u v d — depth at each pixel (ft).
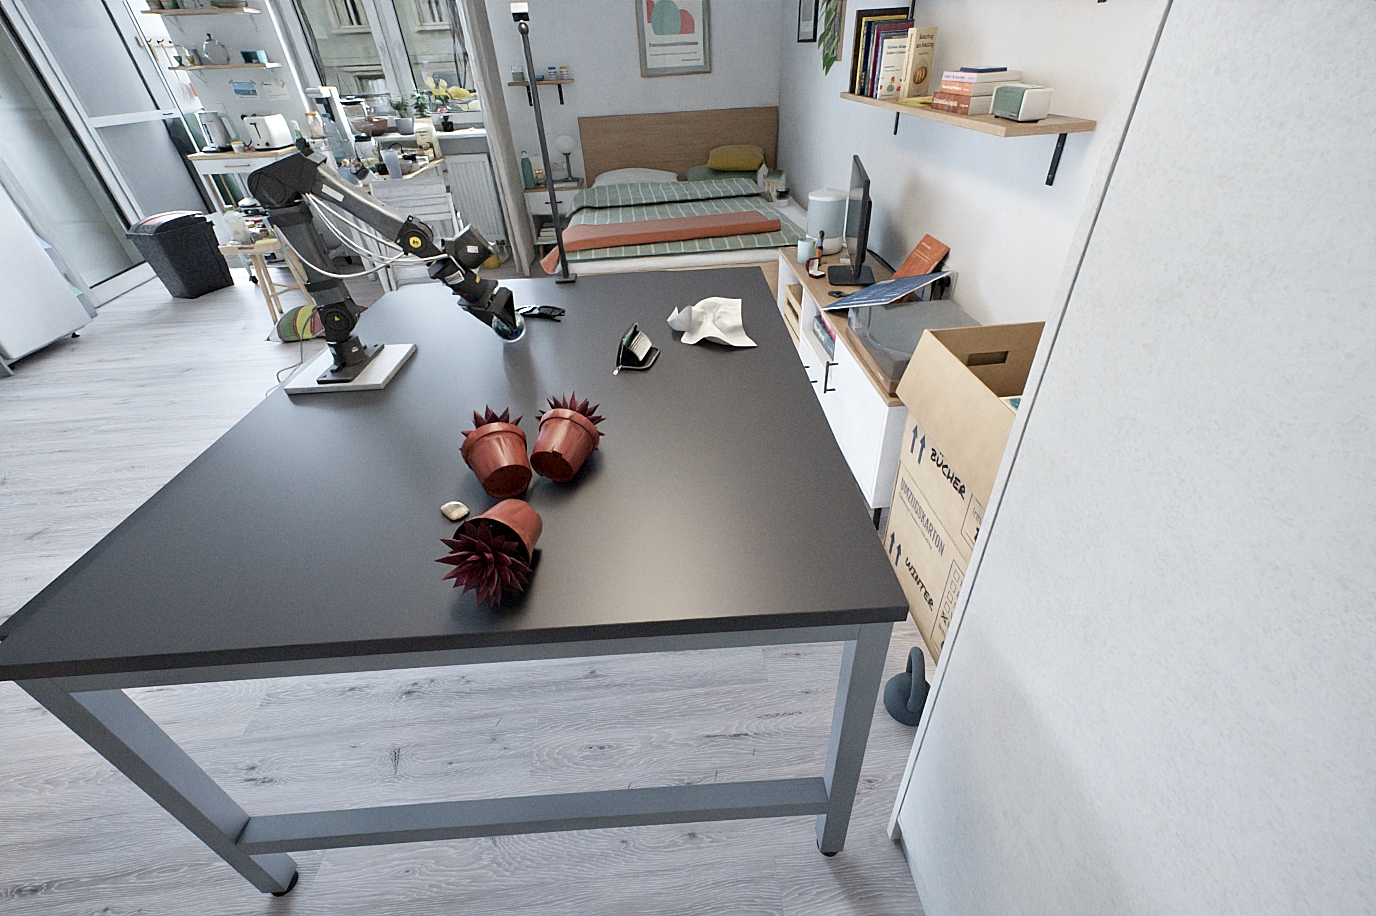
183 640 2.429
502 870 3.838
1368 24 1.024
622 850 3.899
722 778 4.247
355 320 4.209
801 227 10.685
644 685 4.890
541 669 5.061
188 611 2.557
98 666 2.399
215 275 14.003
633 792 3.489
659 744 4.472
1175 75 1.383
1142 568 1.588
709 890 3.697
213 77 13.189
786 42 13.118
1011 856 2.387
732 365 4.280
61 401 9.628
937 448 4.555
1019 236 5.351
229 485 3.313
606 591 2.540
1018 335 4.704
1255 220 1.226
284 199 3.687
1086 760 1.881
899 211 7.864
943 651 2.830
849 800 3.397
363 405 4.018
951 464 4.030
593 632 2.415
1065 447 1.850
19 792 4.429
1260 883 1.343
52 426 8.960
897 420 5.316
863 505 2.934
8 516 7.181
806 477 3.142
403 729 4.670
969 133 6.043
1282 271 1.182
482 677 5.024
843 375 6.454
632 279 5.982
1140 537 1.586
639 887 3.726
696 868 3.796
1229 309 1.294
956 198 6.388
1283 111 1.161
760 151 13.950
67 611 2.592
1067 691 1.943
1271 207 1.194
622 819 3.416
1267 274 1.211
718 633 2.503
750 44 13.583
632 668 5.028
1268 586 1.260
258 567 2.761
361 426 3.787
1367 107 1.032
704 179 13.709
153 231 12.705
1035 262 5.156
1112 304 1.617
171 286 13.539
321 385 4.178
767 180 12.261
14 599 6.045
